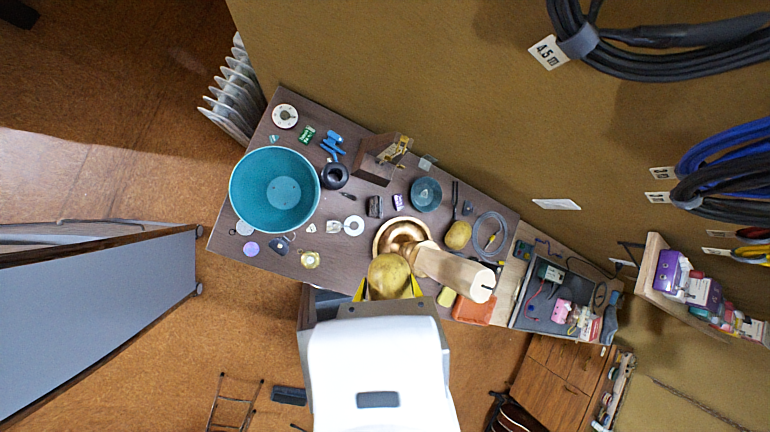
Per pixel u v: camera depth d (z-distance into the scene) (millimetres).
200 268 1139
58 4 864
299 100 543
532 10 181
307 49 364
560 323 963
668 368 1247
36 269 376
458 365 1777
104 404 969
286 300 1307
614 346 1318
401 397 91
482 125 400
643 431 1235
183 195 1096
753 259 261
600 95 232
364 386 91
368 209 596
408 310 198
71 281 428
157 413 1051
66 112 879
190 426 1112
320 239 577
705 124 199
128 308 592
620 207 451
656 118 219
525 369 1825
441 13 223
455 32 240
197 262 1133
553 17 135
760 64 151
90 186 924
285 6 279
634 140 266
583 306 996
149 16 967
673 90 184
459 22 226
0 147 826
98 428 967
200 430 1132
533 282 870
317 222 573
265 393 1272
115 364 980
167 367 1073
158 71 1006
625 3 144
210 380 1158
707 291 484
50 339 404
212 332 1165
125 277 584
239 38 655
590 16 126
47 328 398
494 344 1905
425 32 256
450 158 599
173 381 1083
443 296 687
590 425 1278
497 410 1824
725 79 162
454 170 671
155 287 735
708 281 487
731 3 130
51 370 412
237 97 720
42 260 379
